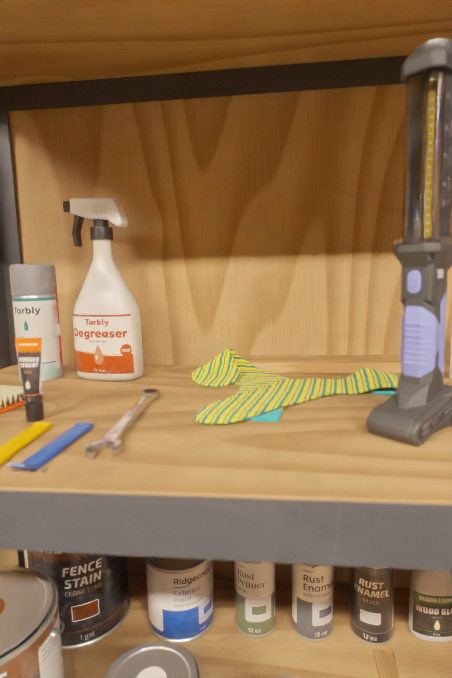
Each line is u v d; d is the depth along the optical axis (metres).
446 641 0.672
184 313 0.776
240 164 0.730
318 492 0.324
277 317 0.759
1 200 0.775
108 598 0.699
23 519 0.343
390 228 0.719
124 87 0.724
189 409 0.526
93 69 0.690
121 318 0.652
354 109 0.700
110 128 0.745
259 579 0.680
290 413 0.502
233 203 0.740
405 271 0.422
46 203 0.775
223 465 0.373
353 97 0.698
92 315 0.659
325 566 0.668
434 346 0.416
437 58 0.375
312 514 0.316
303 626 0.686
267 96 0.711
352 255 0.731
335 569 0.811
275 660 0.652
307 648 0.671
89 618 0.682
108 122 0.744
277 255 0.744
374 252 0.726
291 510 0.318
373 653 0.659
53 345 0.689
